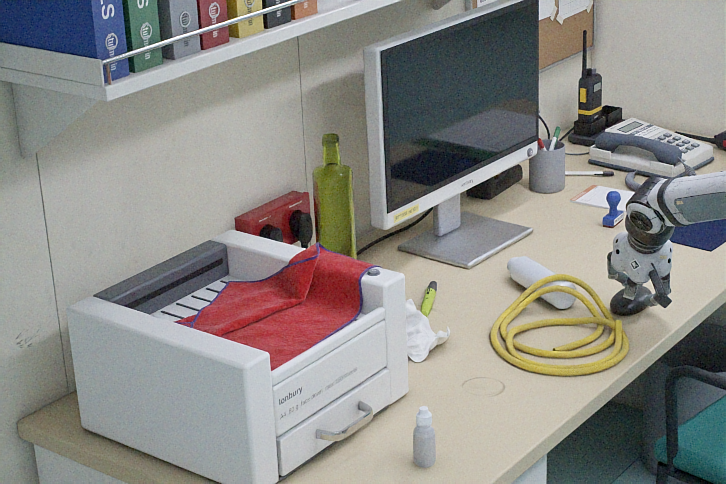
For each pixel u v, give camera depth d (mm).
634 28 3347
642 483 3331
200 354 1917
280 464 1974
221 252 2264
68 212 2190
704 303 2469
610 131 3169
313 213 2683
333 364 2029
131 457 2068
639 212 2191
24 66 1923
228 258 2283
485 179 2776
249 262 2256
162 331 1980
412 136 2554
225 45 2010
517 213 2904
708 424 2669
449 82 2608
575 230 2805
